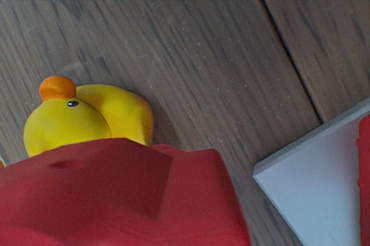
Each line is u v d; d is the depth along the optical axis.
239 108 0.125
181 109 0.133
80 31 0.139
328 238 0.113
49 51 0.147
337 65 0.111
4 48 0.154
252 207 0.133
